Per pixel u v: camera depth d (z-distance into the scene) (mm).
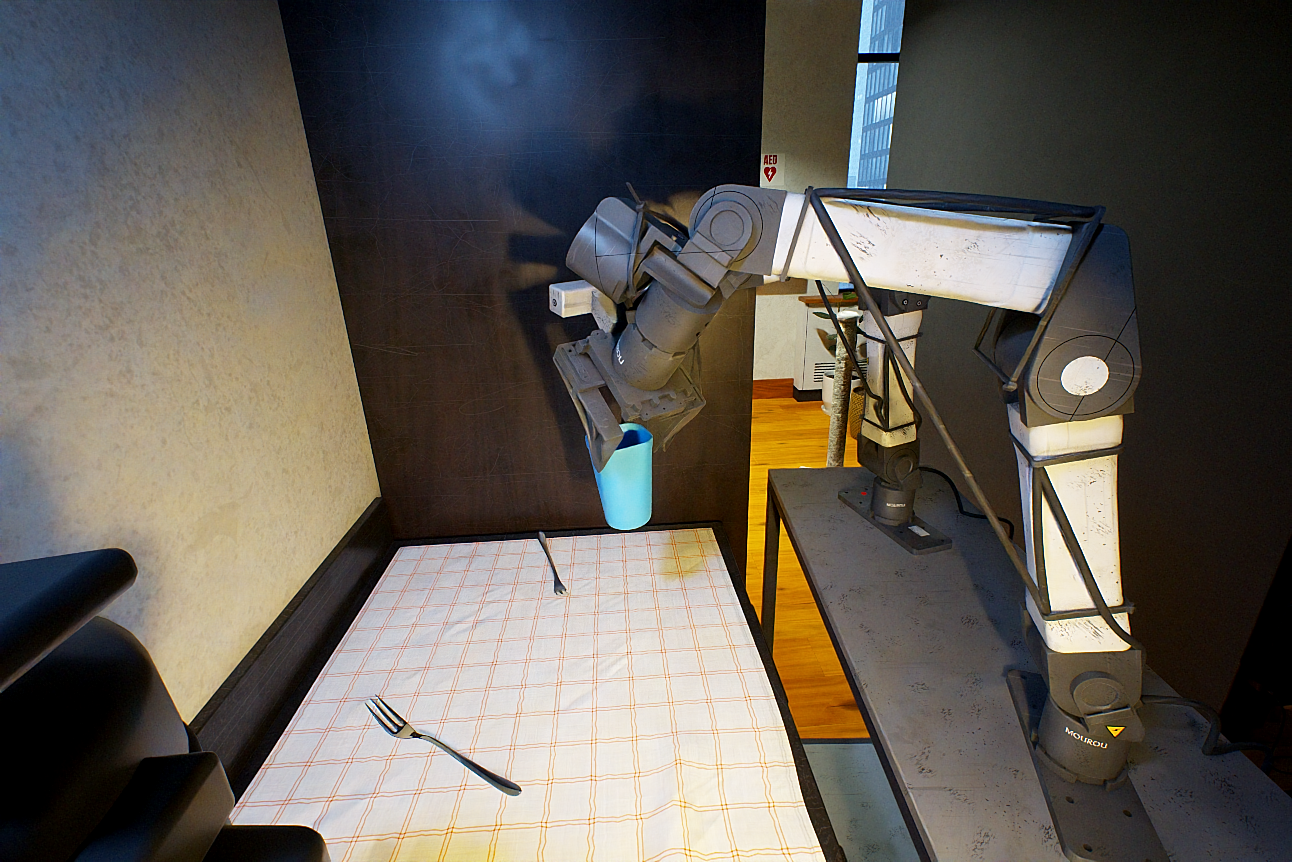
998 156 2011
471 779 532
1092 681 447
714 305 450
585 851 469
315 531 726
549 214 801
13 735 146
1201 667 1383
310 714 608
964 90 2182
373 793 522
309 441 722
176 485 503
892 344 405
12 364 371
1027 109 1862
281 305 675
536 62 738
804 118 3855
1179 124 1372
